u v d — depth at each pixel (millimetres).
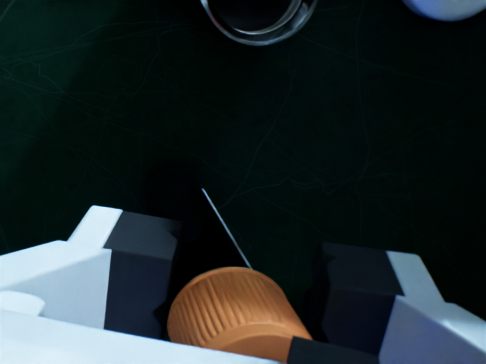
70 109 144
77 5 139
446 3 134
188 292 85
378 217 155
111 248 85
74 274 80
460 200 155
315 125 148
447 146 151
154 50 142
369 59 144
